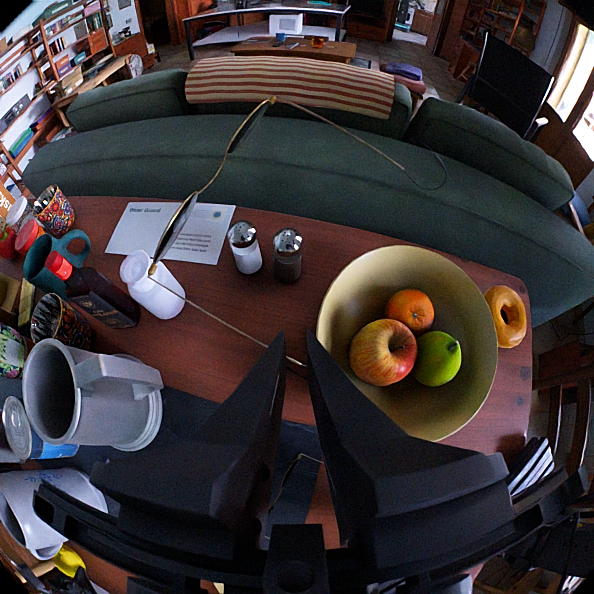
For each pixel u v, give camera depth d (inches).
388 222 19.03
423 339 11.61
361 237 16.14
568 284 17.34
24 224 12.04
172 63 92.02
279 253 12.29
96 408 7.55
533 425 37.72
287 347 13.65
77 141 18.42
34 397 6.89
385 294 14.02
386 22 94.67
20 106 31.80
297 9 63.16
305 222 16.38
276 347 3.82
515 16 27.99
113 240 15.61
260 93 17.13
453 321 13.33
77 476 9.03
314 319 14.22
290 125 17.46
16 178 53.02
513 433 11.82
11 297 13.65
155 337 13.52
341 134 17.28
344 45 61.98
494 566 24.18
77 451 10.51
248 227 12.10
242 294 14.58
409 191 16.32
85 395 7.08
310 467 11.47
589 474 20.11
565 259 15.53
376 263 12.94
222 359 13.30
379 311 14.03
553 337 44.92
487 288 15.30
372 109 16.75
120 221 16.19
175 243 15.55
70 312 10.92
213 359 13.28
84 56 46.56
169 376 12.83
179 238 15.68
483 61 37.88
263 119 17.73
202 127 17.42
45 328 10.84
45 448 7.70
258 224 16.23
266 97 17.45
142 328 13.66
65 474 8.31
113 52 60.00
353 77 15.69
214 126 17.44
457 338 13.06
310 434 12.09
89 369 6.89
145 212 16.44
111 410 8.43
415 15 131.75
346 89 15.96
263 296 14.58
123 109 19.12
